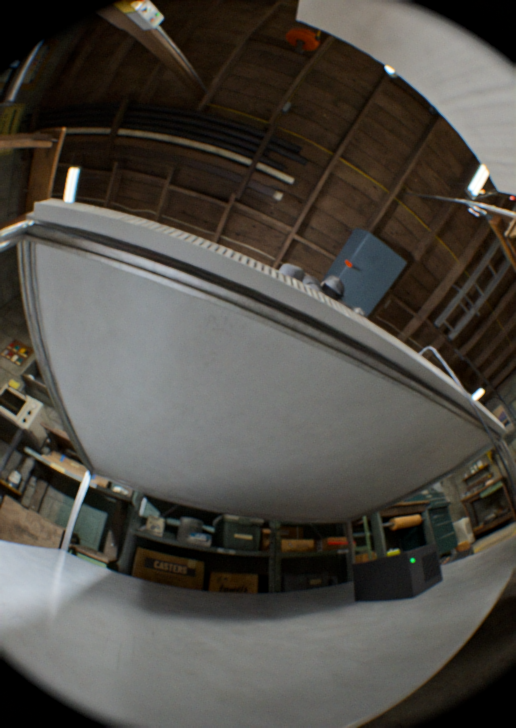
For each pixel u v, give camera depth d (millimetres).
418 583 375
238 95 998
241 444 642
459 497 3056
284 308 349
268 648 195
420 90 281
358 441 629
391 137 1144
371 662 99
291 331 351
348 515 1378
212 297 316
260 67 780
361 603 448
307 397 497
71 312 356
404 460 749
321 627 290
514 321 2094
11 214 1133
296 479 825
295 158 1174
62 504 1033
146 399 522
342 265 1633
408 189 1461
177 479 892
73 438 678
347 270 1593
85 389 513
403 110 906
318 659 141
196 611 398
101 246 253
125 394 514
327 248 1965
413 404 515
